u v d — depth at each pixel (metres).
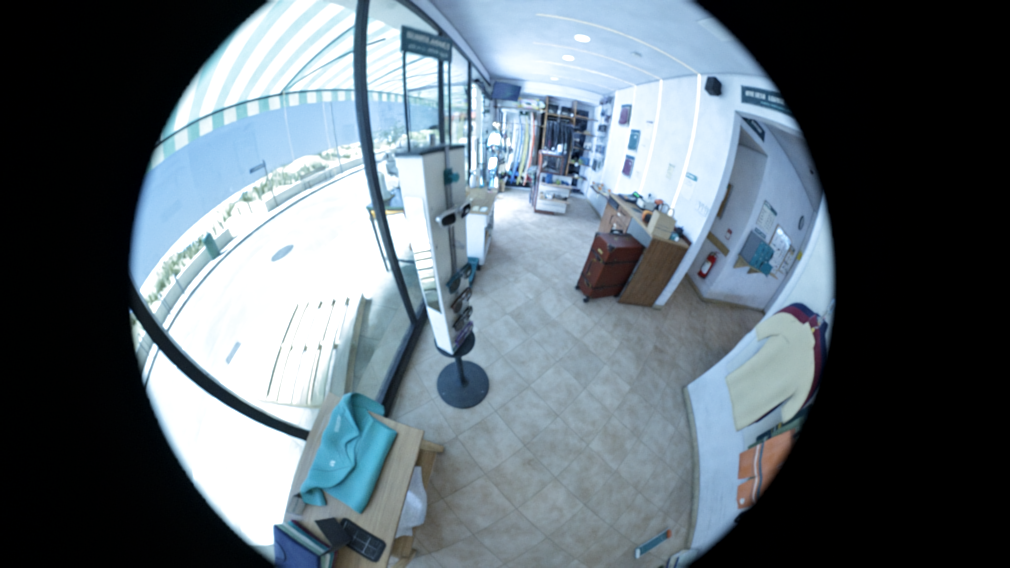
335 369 1.307
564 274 2.437
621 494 0.682
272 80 0.578
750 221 1.037
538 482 0.879
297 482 0.306
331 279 2.305
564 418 1.215
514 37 1.255
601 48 1.049
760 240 0.931
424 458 0.890
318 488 0.322
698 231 1.267
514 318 1.931
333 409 0.563
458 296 0.744
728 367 0.721
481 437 1.140
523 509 0.737
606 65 1.457
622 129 2.569
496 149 3.494
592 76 2.063
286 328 1.530
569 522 0.612
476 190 2.490
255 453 0.587
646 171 2.109
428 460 0.883
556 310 2.004
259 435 0.738
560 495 0.786
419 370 1.510
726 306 1.910
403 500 0.384
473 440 1.123
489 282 2.308
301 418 1.022
